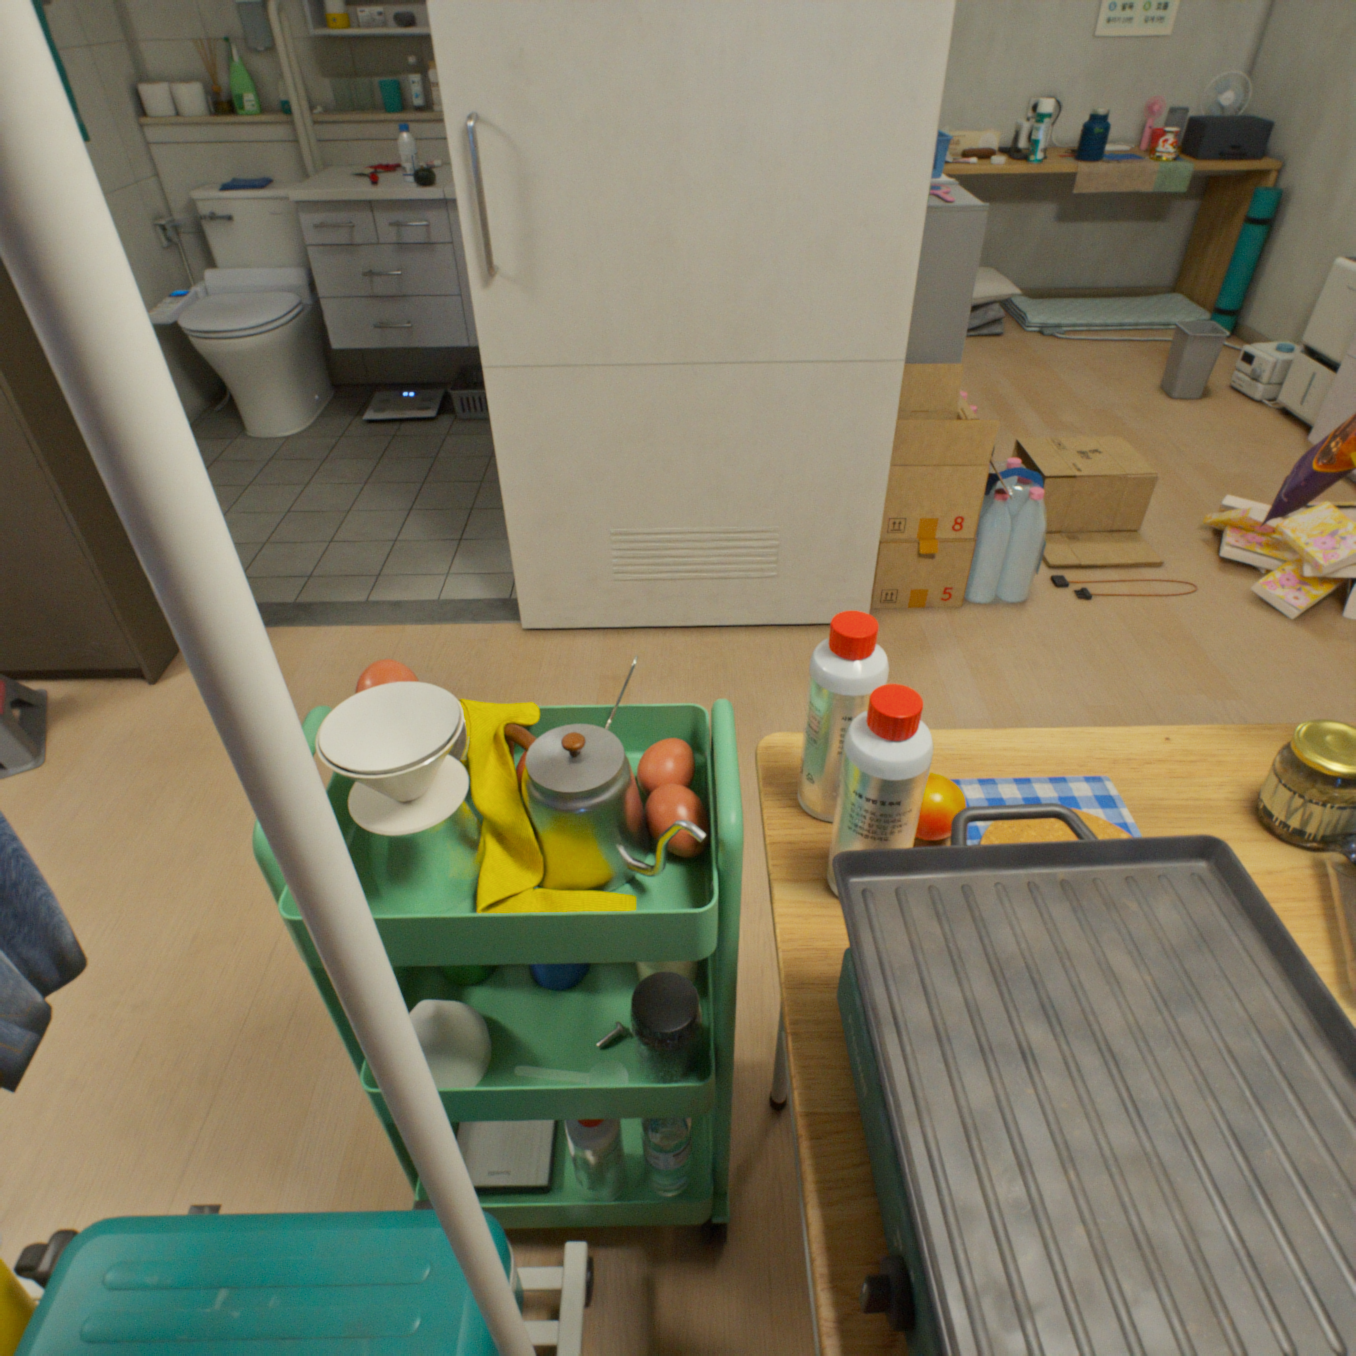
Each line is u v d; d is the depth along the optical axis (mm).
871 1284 496
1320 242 3601
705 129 1639
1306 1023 551
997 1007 562
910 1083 524
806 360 1905
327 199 2916
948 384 2382
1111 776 892
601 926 750
